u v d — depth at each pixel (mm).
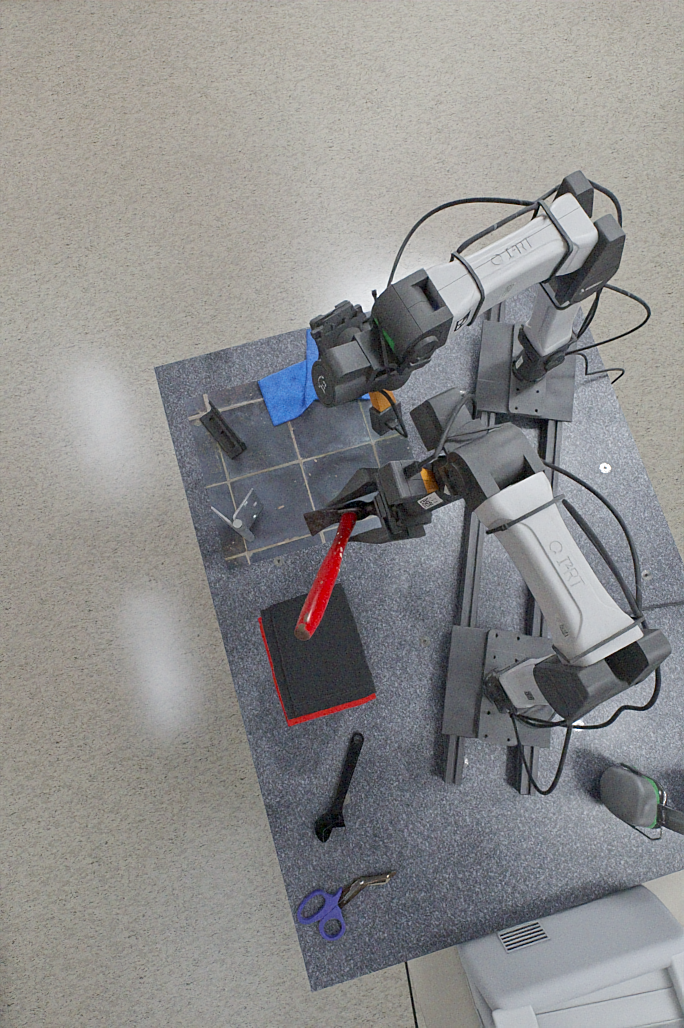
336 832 871
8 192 2054
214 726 1736
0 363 1938
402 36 2185
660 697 910
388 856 866
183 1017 1598
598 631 438
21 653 1770
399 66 2161
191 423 984
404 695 908
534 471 465
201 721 1738
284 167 2081
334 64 2161
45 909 1644
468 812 878
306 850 867
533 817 877
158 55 2162
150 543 1833
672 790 886
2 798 1695
